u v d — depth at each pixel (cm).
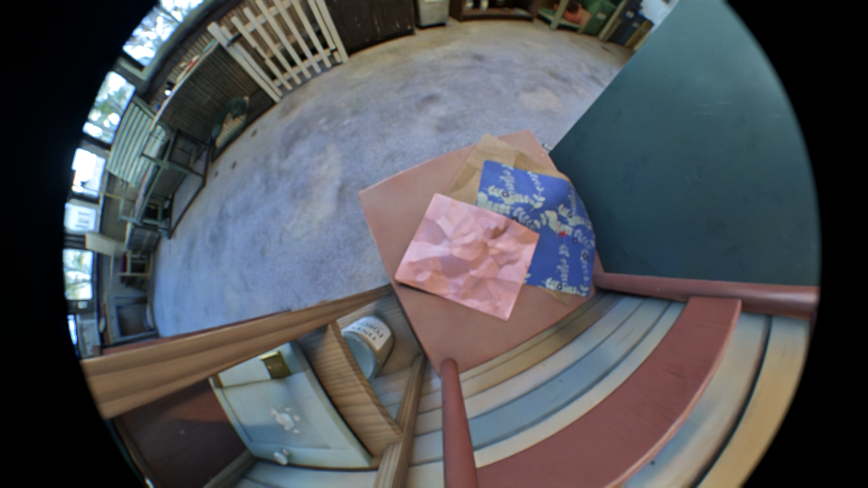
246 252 74.9
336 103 83.2
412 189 30.3
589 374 23.2
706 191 10.3
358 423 22.2
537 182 29.4
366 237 75.5
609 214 32.1
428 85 83.8
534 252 29.1
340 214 76.5
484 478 7.8
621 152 22.8
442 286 28.3
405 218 29.8
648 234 23.7
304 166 79.1
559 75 87.0
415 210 29.9
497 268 28.7
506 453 16.9
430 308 28.5
